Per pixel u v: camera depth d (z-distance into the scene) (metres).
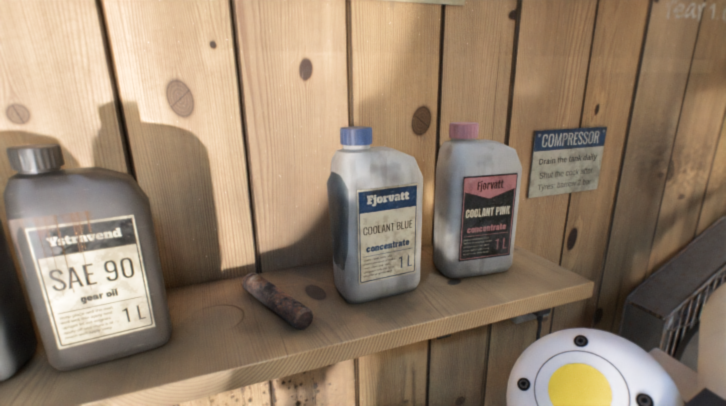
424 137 0.625
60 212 0.338
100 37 0.444
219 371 0.379
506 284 0.539
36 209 0.330
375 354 0.708
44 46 0.429
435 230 0.563
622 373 0.177
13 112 0.434
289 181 0.567
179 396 0.369
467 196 0.510
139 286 0.380
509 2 0.616
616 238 0.861
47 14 0.422
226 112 0.511
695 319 0.740
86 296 0.362
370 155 0.445
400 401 0.762
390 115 0.594
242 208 0.552
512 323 0.815
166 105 0.484
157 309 0.396
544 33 0.652
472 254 0.538
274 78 0.522
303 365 0.409
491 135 0.672
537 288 0.527
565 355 0.195
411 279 0.507
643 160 0.824
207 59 0.487
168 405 0.368
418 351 0.743
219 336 0.433
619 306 0.932
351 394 0.715
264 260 0.586
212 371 0.379
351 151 0.444
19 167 0.329
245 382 0.390
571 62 0.688
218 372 0.378
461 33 0.601
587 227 0.821
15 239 0.332
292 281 0.557
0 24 0.411
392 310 0.479
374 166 0.445
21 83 0.430
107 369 0.384
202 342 0.423
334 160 0.459
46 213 0.333
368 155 0.444
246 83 0.512
